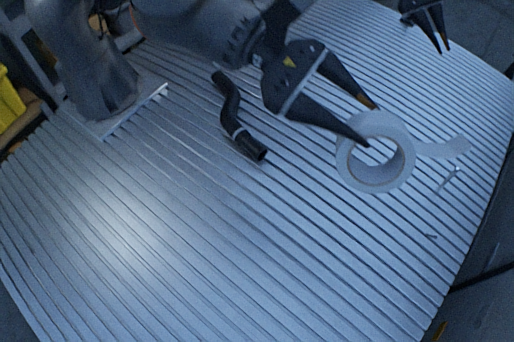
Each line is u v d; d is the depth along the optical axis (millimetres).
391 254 665
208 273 694
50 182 850
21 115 1338
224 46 340
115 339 663
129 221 760
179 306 675
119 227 757
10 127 1318
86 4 580
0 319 1608
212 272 694
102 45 698
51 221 788
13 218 809
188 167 796
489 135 756
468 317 773
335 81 384
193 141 824
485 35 2120
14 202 829
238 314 657
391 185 407
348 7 1014
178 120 857
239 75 902
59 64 793
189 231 733
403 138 349
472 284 872
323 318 635
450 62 870
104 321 691
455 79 841
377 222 694
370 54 899
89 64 714
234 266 706
